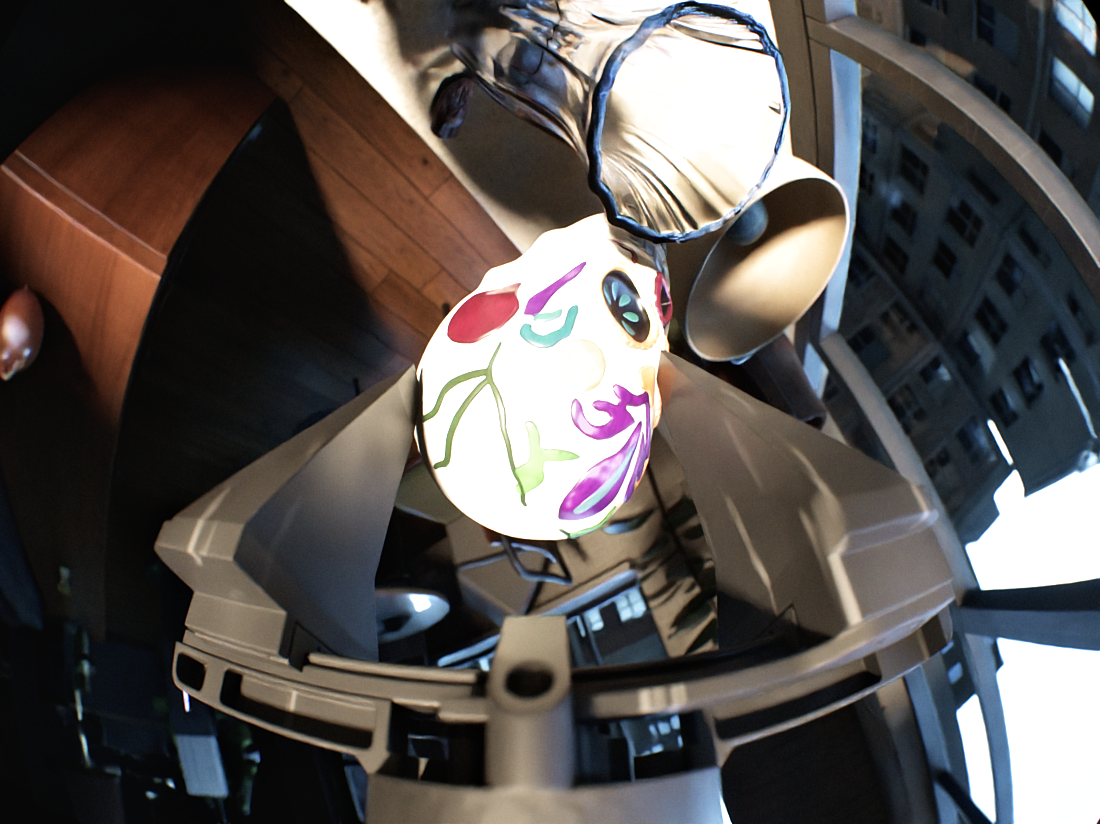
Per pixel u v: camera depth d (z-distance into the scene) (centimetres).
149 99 24.3
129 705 191.6
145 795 195.0
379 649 191.1
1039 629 14.4
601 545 203.4
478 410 10.5
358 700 5.7
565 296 11.2
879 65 14.9
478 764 5.2
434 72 19.9
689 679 6.0
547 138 26.5
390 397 10.1
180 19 31.8
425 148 90.1
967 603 31.4
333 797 247.2
